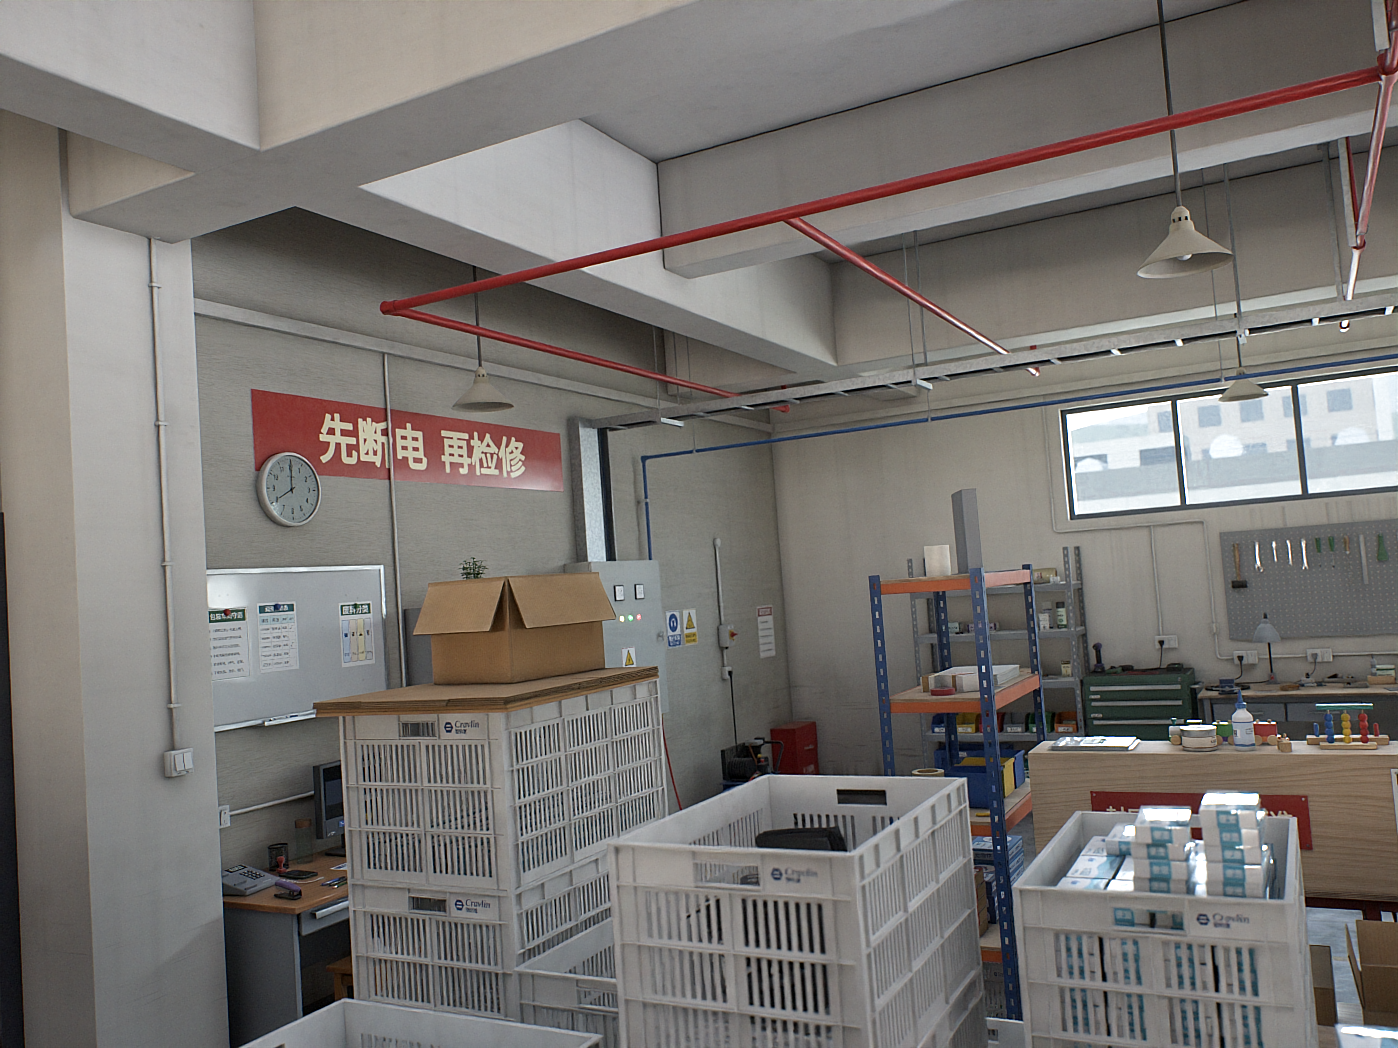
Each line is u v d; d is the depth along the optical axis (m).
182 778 4.008
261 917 4.178
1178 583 8.210
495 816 2.460
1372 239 6.133
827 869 1.632
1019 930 1.886
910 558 9.151
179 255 4.189
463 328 5.102
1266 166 6.294
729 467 8.975
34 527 3.842
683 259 5.493
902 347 7.362
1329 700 7.162
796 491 9.627
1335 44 4.206
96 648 3.768
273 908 4.129
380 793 2.617
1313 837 3.351
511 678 2.766
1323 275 6.240
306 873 4.550
